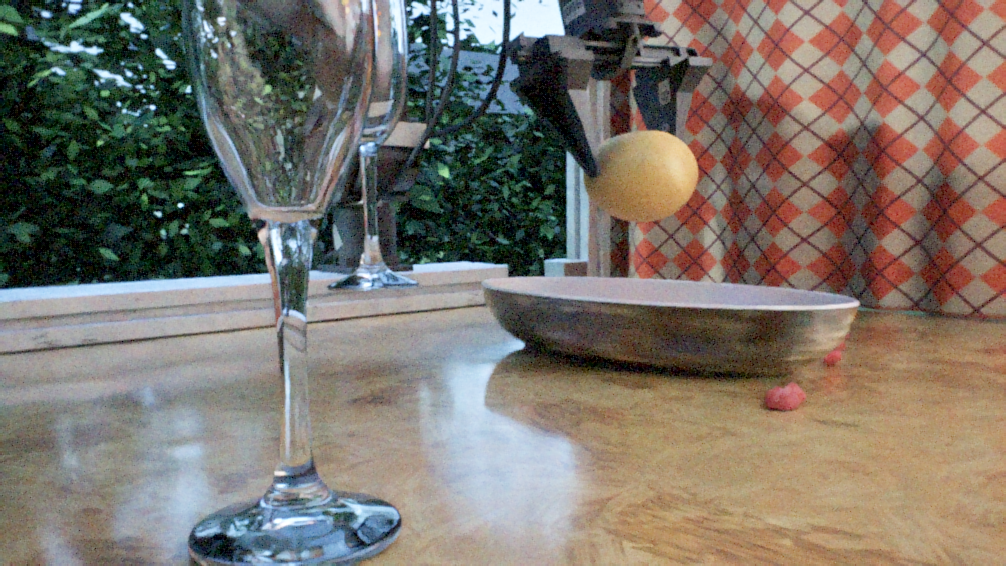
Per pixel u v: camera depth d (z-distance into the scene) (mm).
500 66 677
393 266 824
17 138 2995
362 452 359
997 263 743
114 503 299
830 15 860
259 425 405
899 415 412
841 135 864
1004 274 742
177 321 691
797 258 891
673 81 611
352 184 798
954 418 405
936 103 775
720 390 471
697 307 480
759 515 281
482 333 691
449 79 786
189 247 3746
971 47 738
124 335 666
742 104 932
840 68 860
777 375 501
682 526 272
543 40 542
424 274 840
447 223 4612
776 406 422
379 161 788
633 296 648
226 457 353
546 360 568
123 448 368
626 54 581
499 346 626
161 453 360
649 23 583
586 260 1056
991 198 740
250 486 316
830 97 868
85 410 439
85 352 618
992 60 730
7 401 462
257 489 313
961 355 571
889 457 344
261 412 431
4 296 635
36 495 308
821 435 378
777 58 886
